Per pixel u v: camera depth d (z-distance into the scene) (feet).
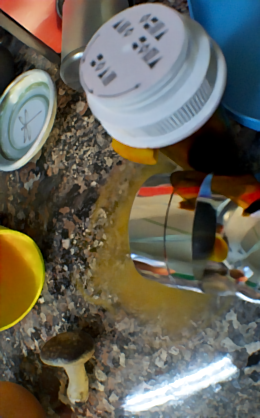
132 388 0.491
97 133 0.616
